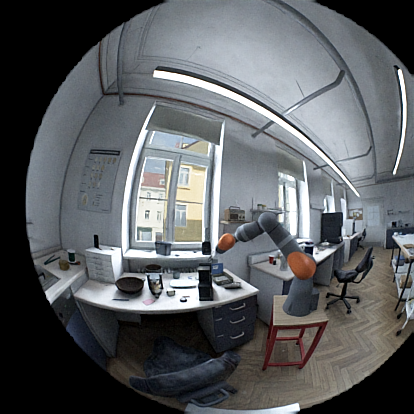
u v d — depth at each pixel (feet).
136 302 1.692
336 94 3.960
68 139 1.221
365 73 1.709
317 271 7.306
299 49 2.194
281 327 1.800
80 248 1.920
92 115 2.069
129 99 3.092
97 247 2.104
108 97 2.379
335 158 10.847
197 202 5.681
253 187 6.210
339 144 8.391
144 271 3.513
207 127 5.296
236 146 5.930
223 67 3.585
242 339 2.667
